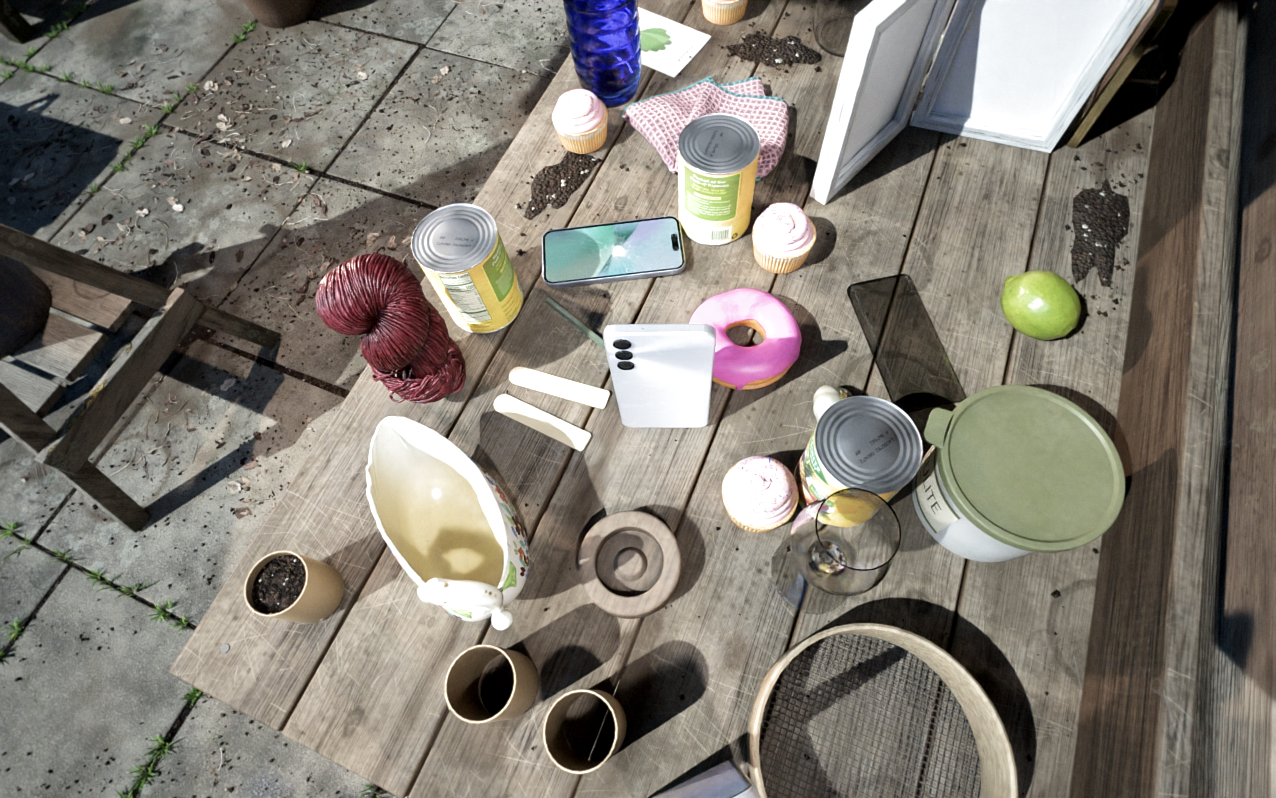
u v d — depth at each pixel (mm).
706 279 651
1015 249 645
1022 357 594
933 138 713
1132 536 480
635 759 475
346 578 543
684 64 782
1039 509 442
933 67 653
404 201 1781
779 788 462
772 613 513
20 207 1847
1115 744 420
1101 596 493
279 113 1951
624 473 569
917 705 480
